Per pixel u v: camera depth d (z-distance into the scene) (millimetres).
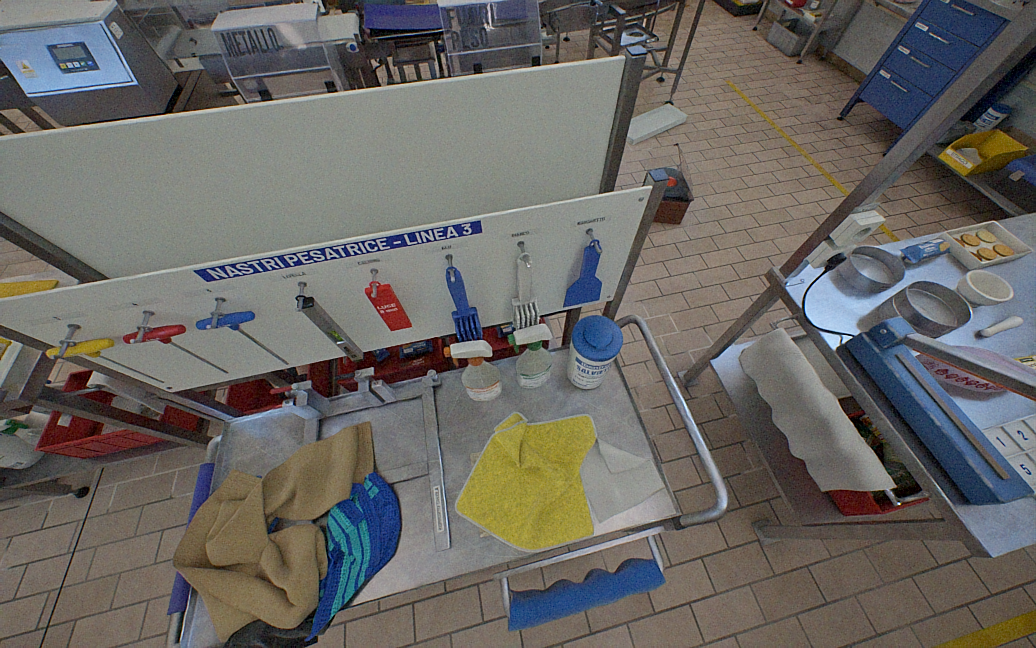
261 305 569
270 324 613
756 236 2353
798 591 1386
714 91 3295
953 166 2399
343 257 525
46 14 1512
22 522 1539
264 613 658
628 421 875
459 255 579
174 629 719
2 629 1354
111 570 1446
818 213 2457
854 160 2751
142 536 1507
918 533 886
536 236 584
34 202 497
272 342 656
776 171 2693
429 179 610
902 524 920
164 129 461
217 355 650
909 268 1124
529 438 854
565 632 1331
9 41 1478
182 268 479
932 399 834
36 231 531
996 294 1025
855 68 3350
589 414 885
